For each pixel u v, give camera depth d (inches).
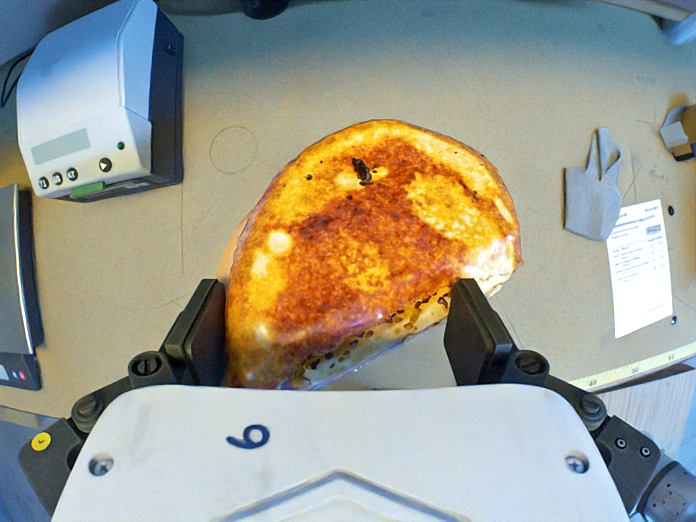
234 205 20.37
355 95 19.97
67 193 16.89
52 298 21.09
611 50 19.10
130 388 3.44
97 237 20.81
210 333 4.49
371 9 19.81
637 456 2.54
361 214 5.66
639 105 19.11
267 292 5.08
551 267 19.68
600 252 19.51
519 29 19.42
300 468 2.01
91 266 20.87
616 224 19.41
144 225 20.64
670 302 19.27
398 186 5.99
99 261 20.83
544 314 19.75
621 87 19.15
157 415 2.31
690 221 19.08
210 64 20.28
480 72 19.62
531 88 19.50
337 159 6.19
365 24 19.85
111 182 16.78
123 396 2.45
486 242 5.45
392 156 6.30
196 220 20.48
